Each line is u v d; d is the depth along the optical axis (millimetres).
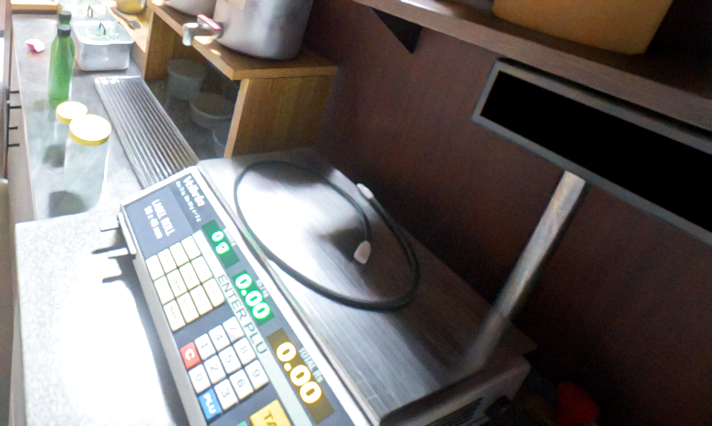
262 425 353
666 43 408
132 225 568
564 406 414
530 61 361
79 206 698
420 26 635
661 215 335
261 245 482
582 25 373
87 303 501
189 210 566
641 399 418
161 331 457
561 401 416
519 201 517
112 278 537
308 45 867
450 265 592
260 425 353
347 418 345
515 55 371
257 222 524
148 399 414
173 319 445
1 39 3414
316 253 488
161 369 442
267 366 390
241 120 727
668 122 334
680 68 334
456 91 590
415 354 388
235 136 736
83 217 628
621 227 434
